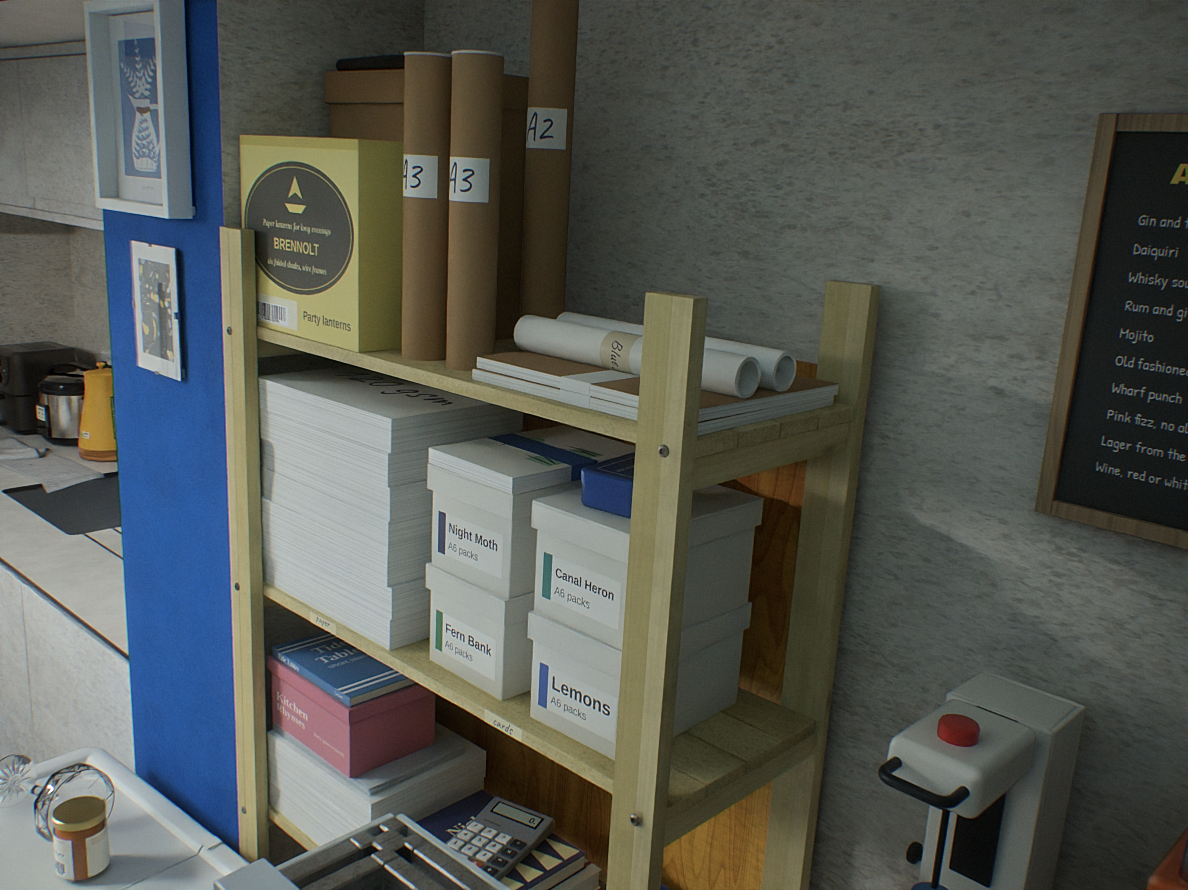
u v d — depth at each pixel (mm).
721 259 1265
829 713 1253
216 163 1404
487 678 1229
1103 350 969
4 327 3461
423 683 1274
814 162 1162
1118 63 943
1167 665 988
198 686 1673
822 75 1141
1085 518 995
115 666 2062
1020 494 1059
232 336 1426
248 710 1551
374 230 1251
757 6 1183
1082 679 1044
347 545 1349
